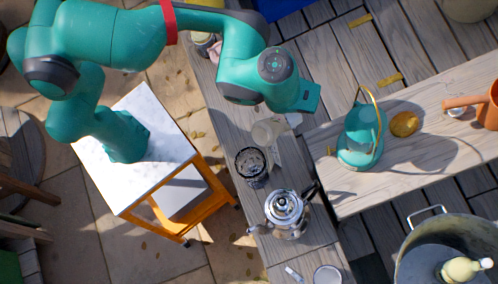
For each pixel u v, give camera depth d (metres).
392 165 1.044
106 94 2.460
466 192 1.262
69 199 2.391
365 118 0.864
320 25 1.486
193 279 2.131
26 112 2.577
